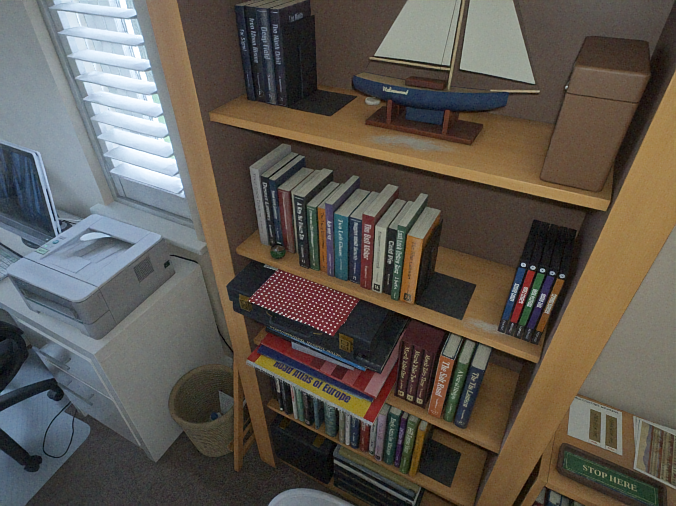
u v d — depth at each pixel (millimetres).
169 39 798
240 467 1807
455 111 779
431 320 914
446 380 1016
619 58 571
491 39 705
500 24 691
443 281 996
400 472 1359
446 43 709
